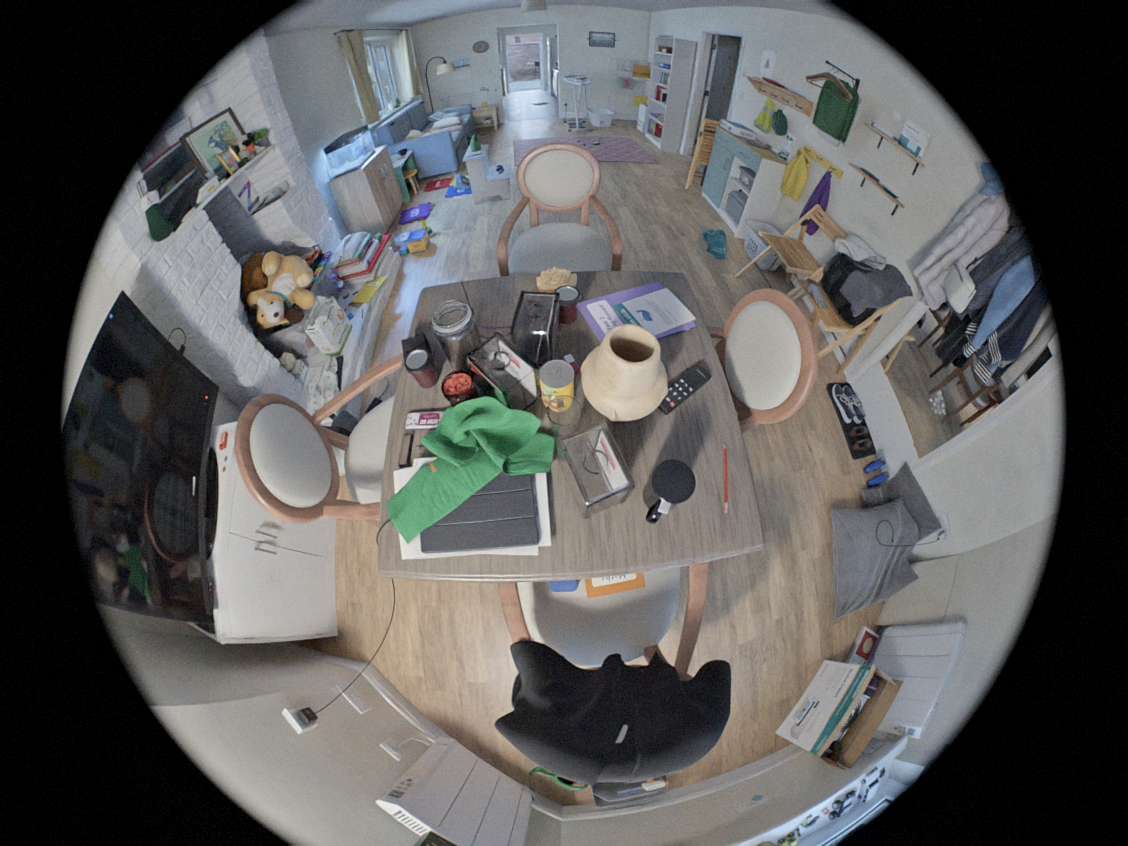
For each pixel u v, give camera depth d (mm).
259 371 1193
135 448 355
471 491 699
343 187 1863
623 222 2413
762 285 2122
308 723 488
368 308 1843
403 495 707
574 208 1540
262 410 712
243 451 595
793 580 1268
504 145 3437
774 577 1285
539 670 604
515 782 794
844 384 1726
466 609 1270
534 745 402
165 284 503
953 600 621
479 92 3496
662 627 828
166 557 384
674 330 928
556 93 4780
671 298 981
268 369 1264
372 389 1746
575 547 687
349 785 384
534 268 1436
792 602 1220
